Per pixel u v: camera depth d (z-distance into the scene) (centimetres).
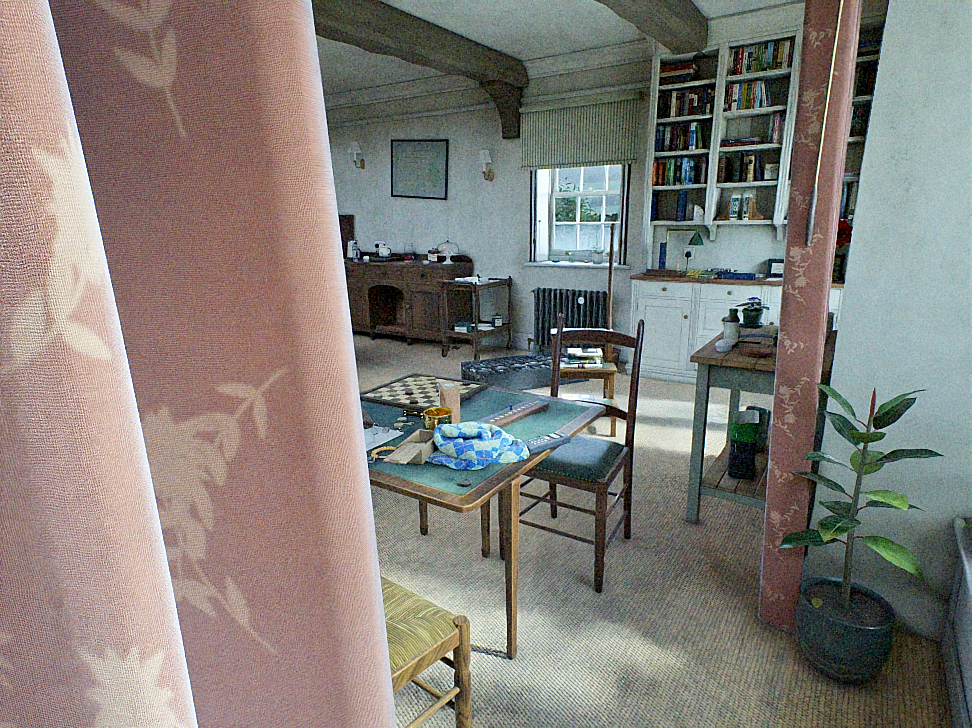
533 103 549.1
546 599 215.4
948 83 164.3
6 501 12.4
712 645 192.4
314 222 15.9
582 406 202.8
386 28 391.1
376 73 573.4
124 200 17.6
